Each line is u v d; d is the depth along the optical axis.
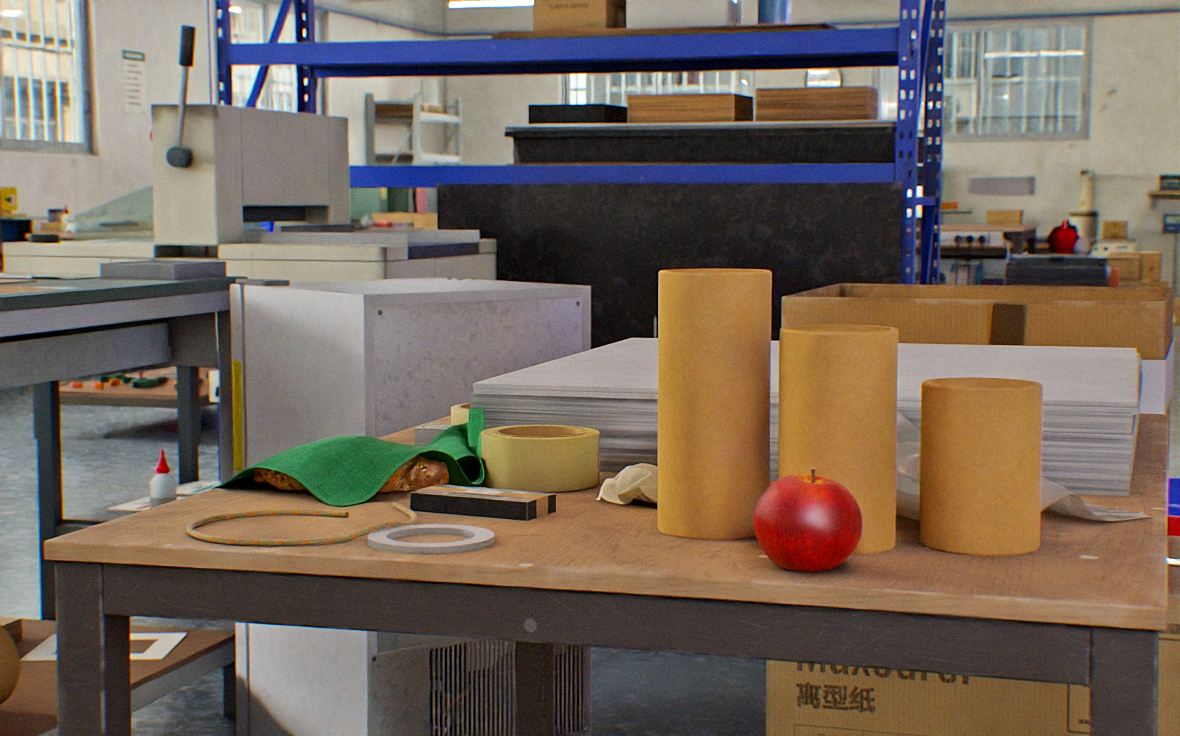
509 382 1.797
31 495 6.476
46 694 3.258
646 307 5.089
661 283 1.428
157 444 7.777
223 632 3.698
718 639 1.283
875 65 5.423
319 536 1.432
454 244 4.620
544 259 5.160
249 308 3.396
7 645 3.118
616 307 5.113
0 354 3.143
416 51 5.226
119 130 12.045
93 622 1.423
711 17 5.112
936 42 5.401
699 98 5.096
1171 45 15.530
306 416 3.265
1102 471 1.634
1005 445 1.351
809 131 4.979
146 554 1.399
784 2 5.136
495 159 17.302
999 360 2.036
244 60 5.378
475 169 5.209
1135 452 1.905
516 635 1.326
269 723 3.429
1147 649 1.202
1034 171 15.927
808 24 4.949
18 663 3.134
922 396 1.389
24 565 5.261
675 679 3.996
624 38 5.051
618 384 1.778
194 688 3.943
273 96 14.199
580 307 3.385
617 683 3.963
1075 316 2.787
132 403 7.811
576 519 1.505
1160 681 2.787
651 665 4.114
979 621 1.231
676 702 3.817
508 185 5.170
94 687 1.428
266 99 14.179
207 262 3.590
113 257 4.410
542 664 2.450
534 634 1.322
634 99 5.156
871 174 4.894
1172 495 4.501
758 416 1.420
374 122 15.699
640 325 5.098
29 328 2.990
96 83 11.795
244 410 3.440
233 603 1.388
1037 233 15.967
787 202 4.950
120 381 8.169
